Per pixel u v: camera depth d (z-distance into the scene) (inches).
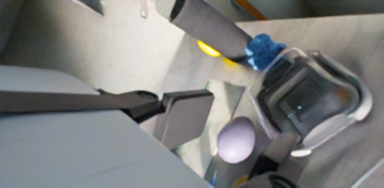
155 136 3.77
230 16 25.05
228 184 13.82
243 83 16.44
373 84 9.12
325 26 12.22
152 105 3.49
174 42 23.44
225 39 15.78
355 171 8.49
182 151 19.90
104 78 21.80
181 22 14.61
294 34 13.96
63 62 20.00
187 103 3.98
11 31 17.77
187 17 14.31
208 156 16.39
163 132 3.86
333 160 9.29
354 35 10.61
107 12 20.14
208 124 18.02
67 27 19.30
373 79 9.19
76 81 2.63
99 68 21.34
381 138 8.21
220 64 20.41
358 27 10.59
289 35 14.30
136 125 2.06
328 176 9.22
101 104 2.14
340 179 8.81
